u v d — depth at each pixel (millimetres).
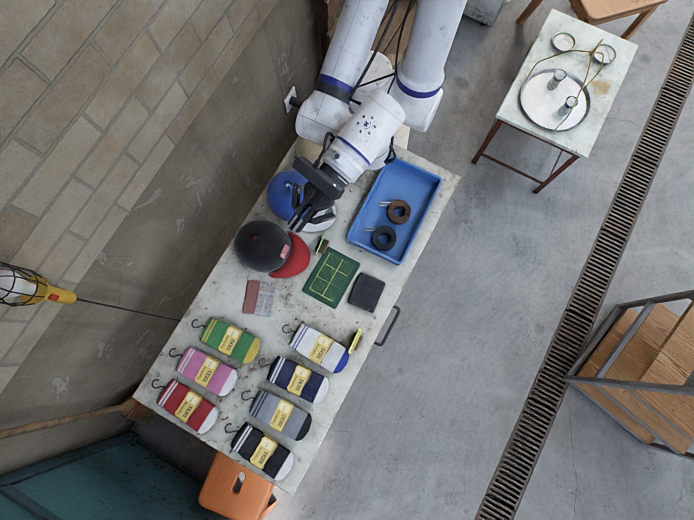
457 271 2085
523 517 1832
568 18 1878
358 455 1892
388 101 842
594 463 1881
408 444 1902
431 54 1171
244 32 1237
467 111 2289
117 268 1234
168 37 979
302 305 1316
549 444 1900
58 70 775
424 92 1289
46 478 1303
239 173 1658
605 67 1819
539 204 2164
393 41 1877
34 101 762
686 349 1530
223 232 1793
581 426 1917
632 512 1836
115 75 895
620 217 2148
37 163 829
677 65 2363
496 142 2246
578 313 2043
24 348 1046
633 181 2193
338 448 1899
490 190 2183
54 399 1267
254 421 1238
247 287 1327
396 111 852
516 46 2383
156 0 897
